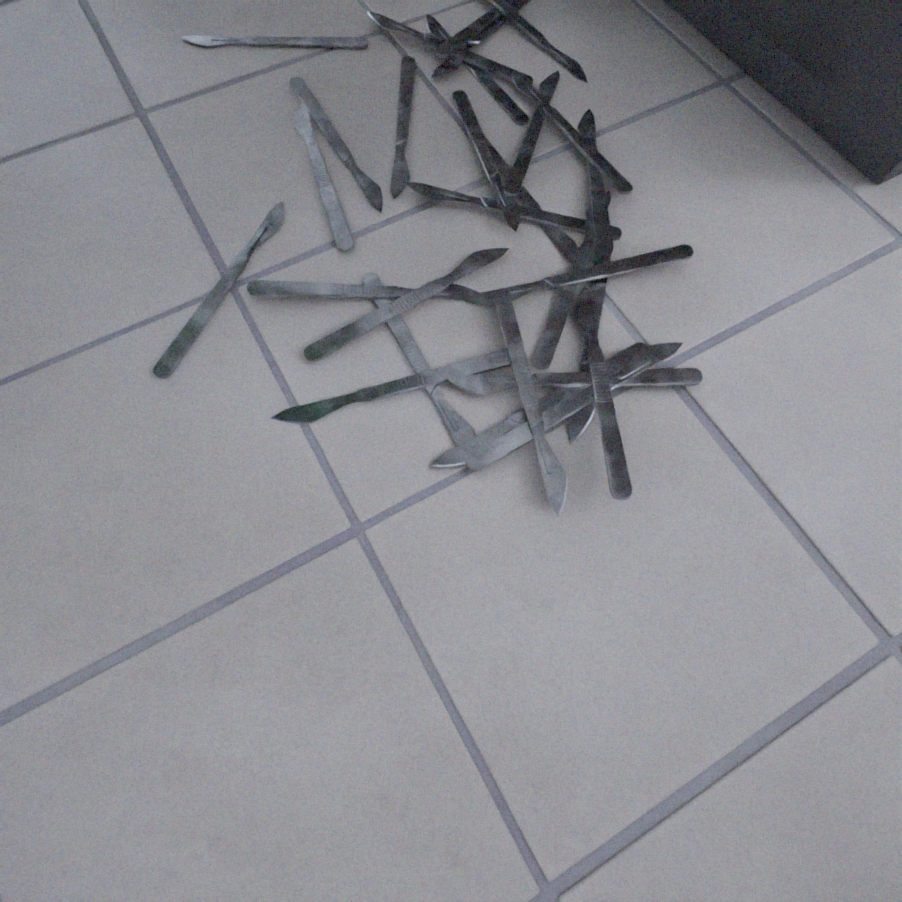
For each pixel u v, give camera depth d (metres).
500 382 0.296
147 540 0.268
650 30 0.420
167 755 0.233
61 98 0.385
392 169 0.363
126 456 0.284
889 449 0.290
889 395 0.302
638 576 0.264
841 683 0.248
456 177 0.361
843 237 0.345
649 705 0.243
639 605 0.259
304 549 0.267
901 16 0.308
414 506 0.276
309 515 0.273
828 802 0.229
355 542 0.268
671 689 0.245
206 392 0.299
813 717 0.241
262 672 0.246
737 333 0.318
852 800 0.229
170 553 0.265
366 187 0.354
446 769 0.232
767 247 0.341
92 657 0.247
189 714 0.239
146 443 0.287
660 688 0.245
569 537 0.271
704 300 0.325
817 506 0.278
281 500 0.276
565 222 0.342
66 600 0.257
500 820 0.226
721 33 0.404
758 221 0.349
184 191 0.355
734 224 0.348
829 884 0.218
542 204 0.352
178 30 0.415
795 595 0.261
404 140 0.370
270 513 0.273
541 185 0.358
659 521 0.274
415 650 0.251
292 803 0.227
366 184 0.354
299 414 0.293
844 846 0.223
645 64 0.405
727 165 0.367
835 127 0.365
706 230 0.346
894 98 0.329
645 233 0.344
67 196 0.351
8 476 0.279
